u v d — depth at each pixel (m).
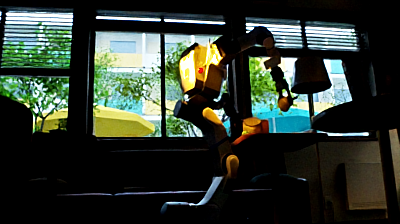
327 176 3.722
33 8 3.602
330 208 3.615
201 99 2.476
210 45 2.678
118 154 3.287
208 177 3.336
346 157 3.804
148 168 3.272
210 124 2.522
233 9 3.938
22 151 1.452
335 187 3.711
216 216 2.315
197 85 2.461
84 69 3.520
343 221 3.635
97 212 2.709
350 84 1.074
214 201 2.385
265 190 2.953
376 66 4.097
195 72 2.453
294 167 3.682
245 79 3.784
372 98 0.904
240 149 2.780
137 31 3.739
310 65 3.415
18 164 1.432
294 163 3.692
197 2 3.883
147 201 2.772
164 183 2.930
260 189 2.957
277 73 2.621
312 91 3.521
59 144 2.314
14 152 1.421
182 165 3.329
